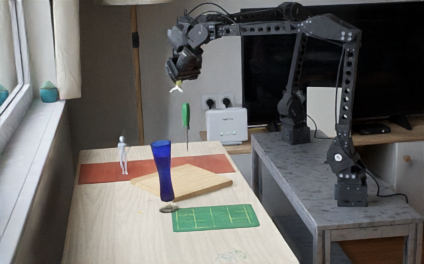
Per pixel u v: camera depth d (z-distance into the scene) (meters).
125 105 3.203
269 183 2.993
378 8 3.087
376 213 1.890
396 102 3.222
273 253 1.580
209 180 2.086
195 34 2.037
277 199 3.019
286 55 3.075
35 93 2.678
